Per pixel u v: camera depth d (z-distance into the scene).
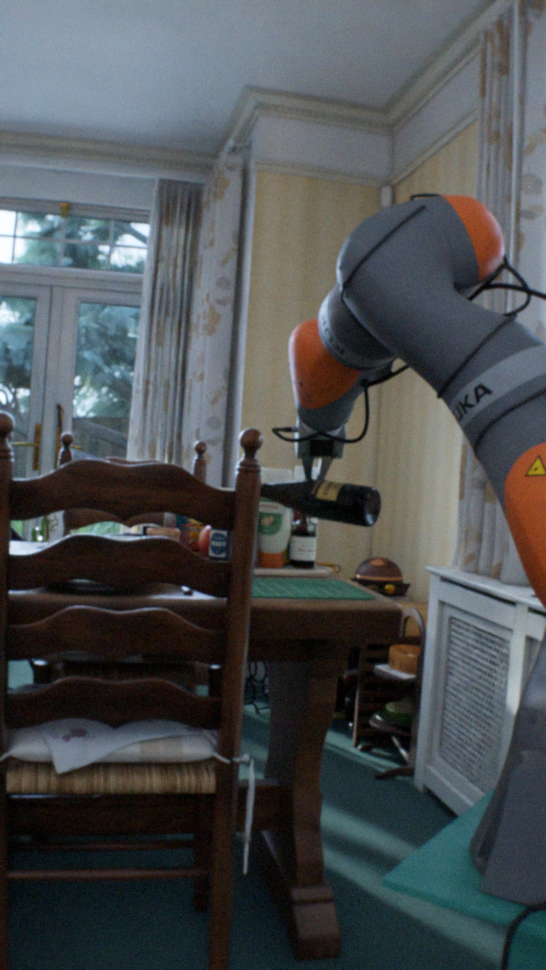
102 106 3.742
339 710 3.271
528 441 0.854
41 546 1.873
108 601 1.330
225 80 3.425
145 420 4.249
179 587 1.475
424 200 0.956
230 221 3.739
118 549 1.249
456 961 1.553
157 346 4.315
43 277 4.280
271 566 1.719
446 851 0.925
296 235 3.636
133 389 4.267
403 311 0.913
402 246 0.919
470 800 2.195
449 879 0.855
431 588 2.511
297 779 1.697
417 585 3.233
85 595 1.330
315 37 3.004
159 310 4.316
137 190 4.319
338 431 1.468
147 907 1.707
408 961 1.550
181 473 1.262
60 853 1.922
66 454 2.302
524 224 2.174
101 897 1.732
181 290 4.261
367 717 2.869
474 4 2.673
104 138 4.153
